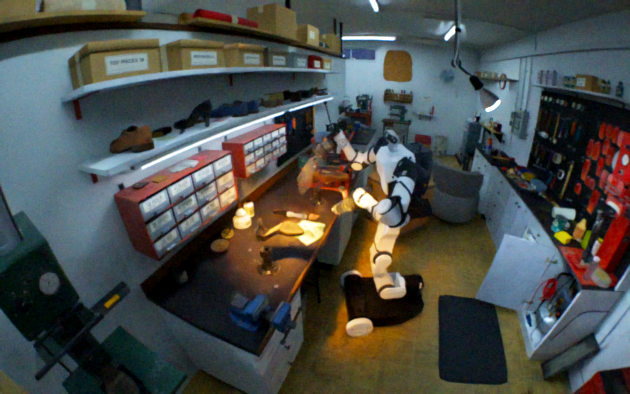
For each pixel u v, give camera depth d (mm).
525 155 2713
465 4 1935
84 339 492
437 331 1761
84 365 571
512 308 1675
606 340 810
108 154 774
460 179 2813
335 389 1416
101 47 518
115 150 766
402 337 1757
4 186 433
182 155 1243
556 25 1558
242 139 1567
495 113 3923
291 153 2517
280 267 1301
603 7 740
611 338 769
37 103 500
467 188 2824
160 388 643
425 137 6065
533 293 1527
